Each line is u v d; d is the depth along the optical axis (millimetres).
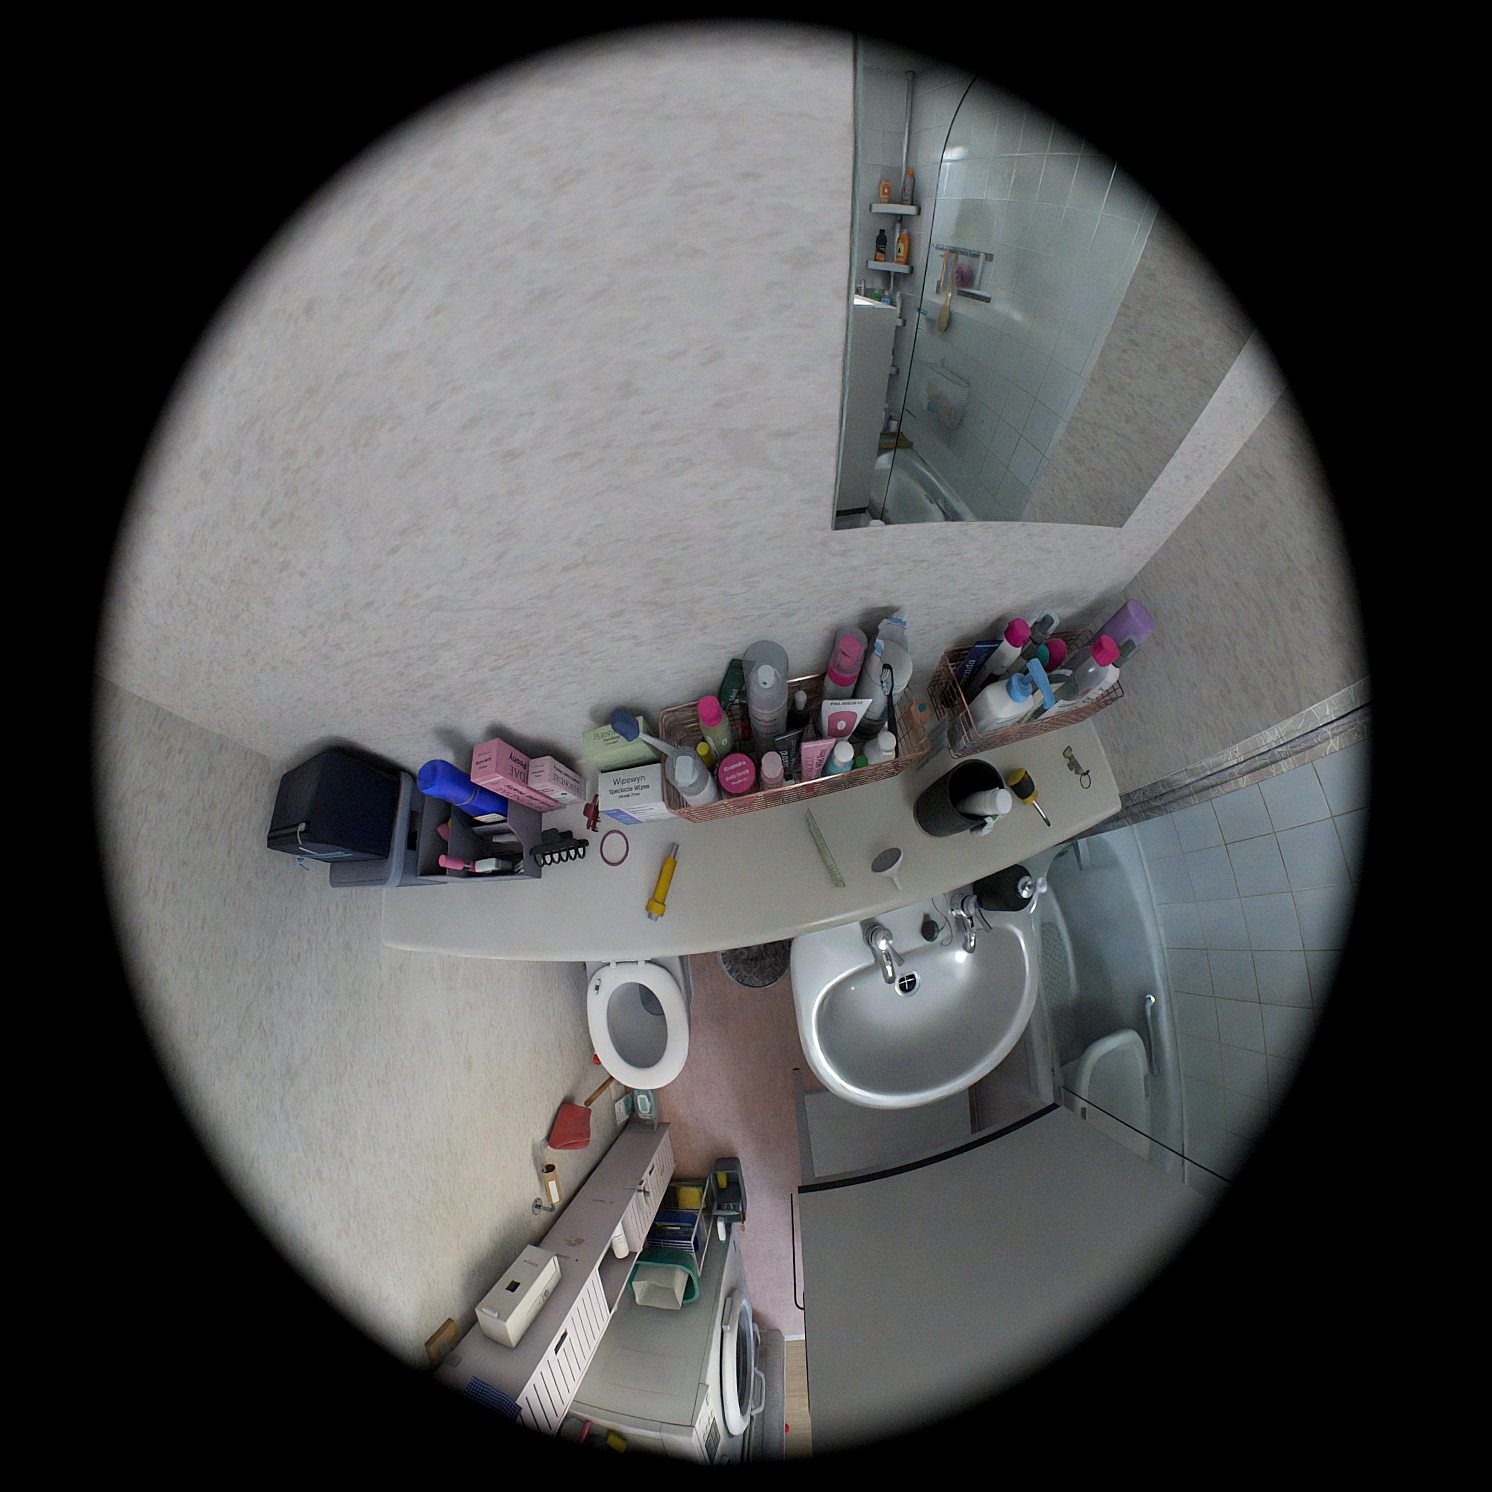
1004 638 354
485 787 381
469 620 246
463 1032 572
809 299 108
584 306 98
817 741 349
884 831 434
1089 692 344
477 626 254
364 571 168
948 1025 577
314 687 234
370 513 138
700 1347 328
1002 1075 658
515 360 108
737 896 431
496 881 476
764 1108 1058
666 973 967
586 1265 391
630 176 55
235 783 233
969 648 424
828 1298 230
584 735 392
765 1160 963
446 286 68
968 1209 310
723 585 283
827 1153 801
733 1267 650
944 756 457
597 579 250
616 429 156
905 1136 779
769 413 163
